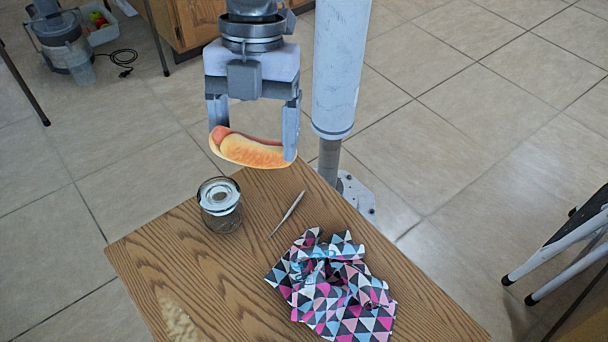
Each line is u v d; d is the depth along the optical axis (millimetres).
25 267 1350
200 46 2060
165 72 1958
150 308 610
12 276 1330
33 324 1236
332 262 627
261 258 666
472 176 1635
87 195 1535
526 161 1692
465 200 1561
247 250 674
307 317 557
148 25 2250
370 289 583
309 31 2250
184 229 696
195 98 1887
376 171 1640
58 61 1895
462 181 1618
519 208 1544
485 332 600
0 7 2329
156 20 1952
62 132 1734
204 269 651
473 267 1387
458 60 2115
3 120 1770
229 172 1620
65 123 1767
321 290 574
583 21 2379
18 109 1814
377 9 2409
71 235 1428
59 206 1502
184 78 1974
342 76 962
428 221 1498
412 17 2363
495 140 1763
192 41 1899
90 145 1692
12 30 2191
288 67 428
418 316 612
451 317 612
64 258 1373
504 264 1397
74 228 1446
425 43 2204
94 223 1460
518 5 2475
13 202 1508
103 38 2114
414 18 2357
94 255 1383
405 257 673
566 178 1640
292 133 475
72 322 1243
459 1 2489
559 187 1611
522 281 1360
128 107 1839
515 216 1521
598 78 2048
